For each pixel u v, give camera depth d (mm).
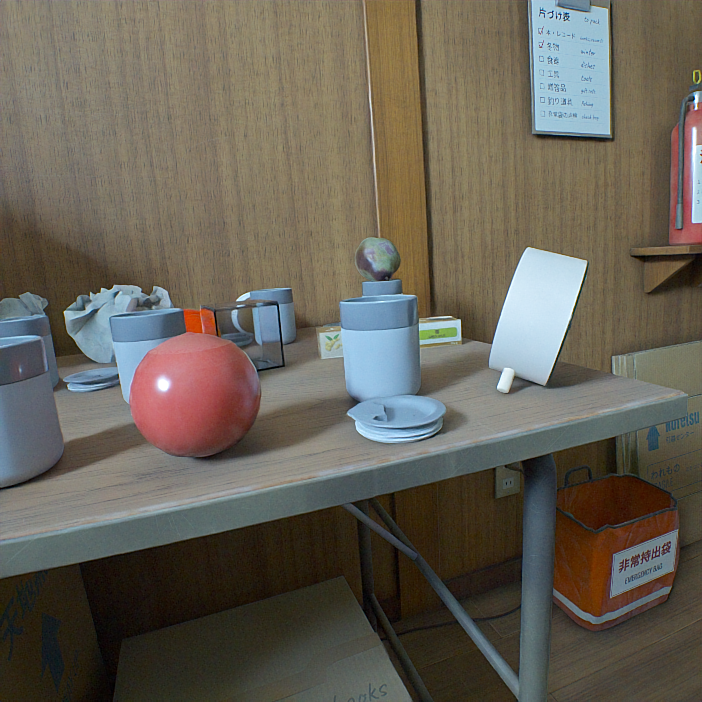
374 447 287
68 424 377
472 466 288
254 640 695
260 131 839
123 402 435
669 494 1068
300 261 901
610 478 1199
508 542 1189
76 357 730
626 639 977
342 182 903
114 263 795
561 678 901
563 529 1041
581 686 877
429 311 990
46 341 496
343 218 915
